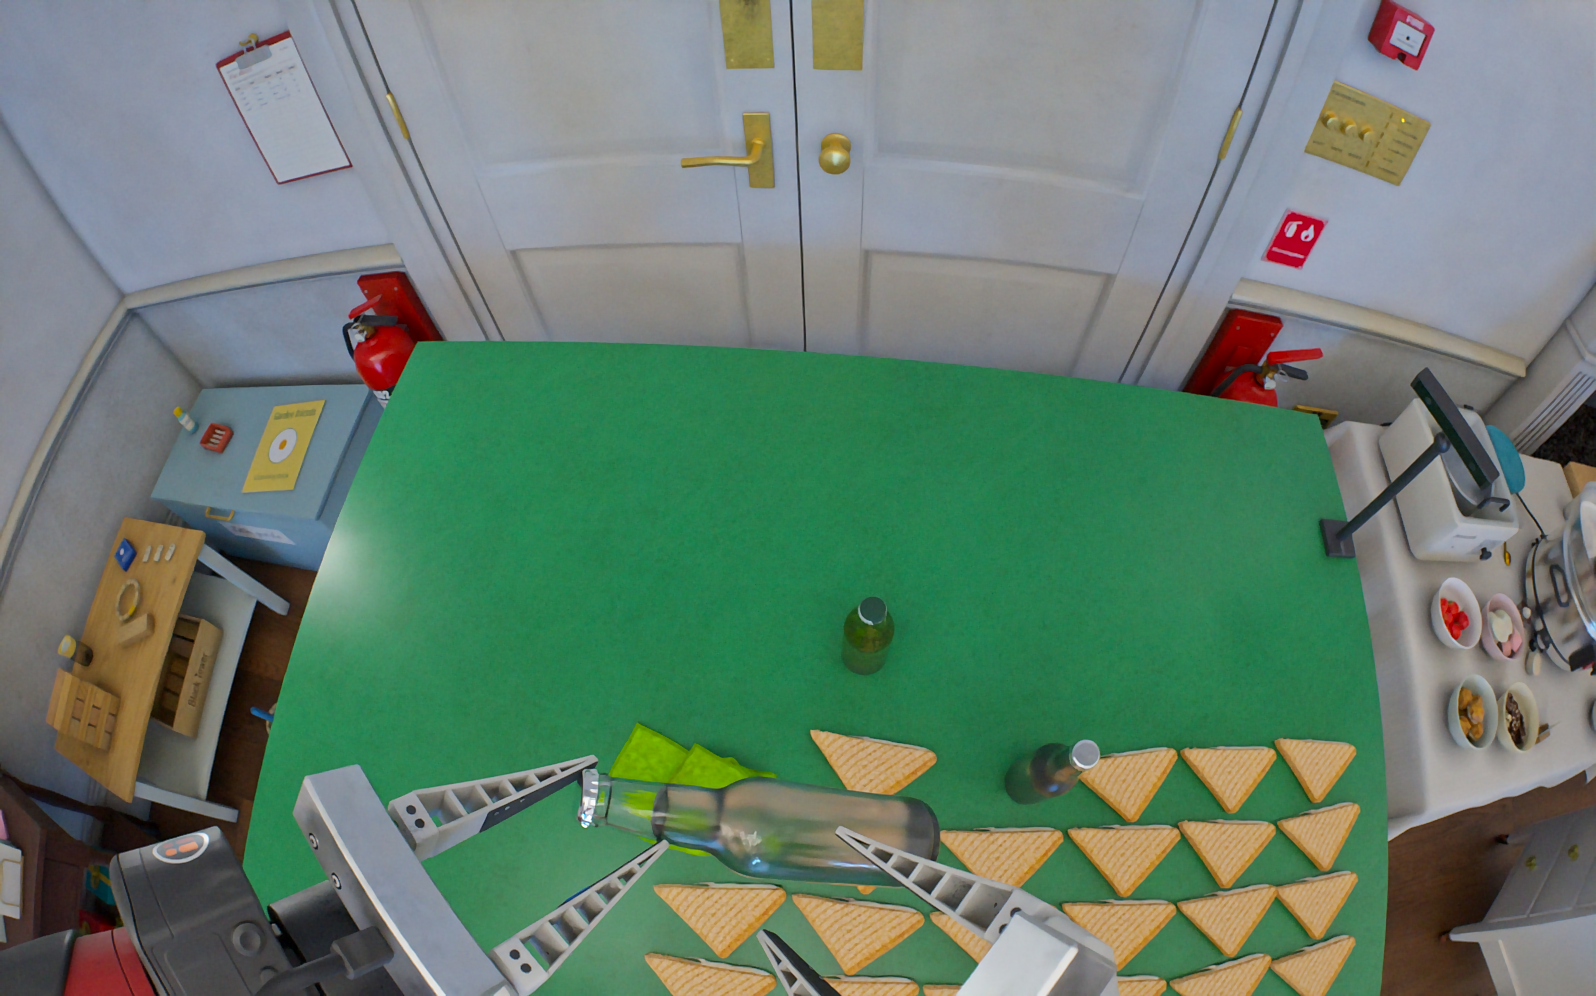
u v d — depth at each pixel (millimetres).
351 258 1259
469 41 864
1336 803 659
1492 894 1079
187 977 115
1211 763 694
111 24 639
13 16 486
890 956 640
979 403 981
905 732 765
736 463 949
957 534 883
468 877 688
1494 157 662
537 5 818
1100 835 669
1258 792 685
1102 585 837
